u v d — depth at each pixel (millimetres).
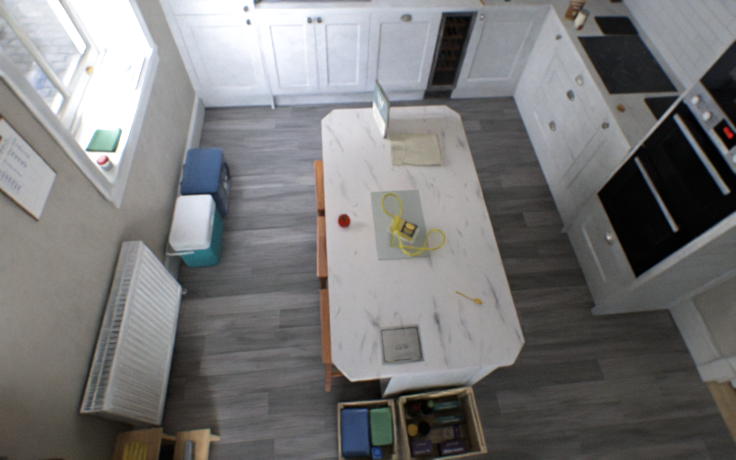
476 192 2082
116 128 2127
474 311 1751
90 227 1813
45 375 1489
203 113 3506
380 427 2195
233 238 2914
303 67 3277
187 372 2433
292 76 3340
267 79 3330
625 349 2623
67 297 1633
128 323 1883
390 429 2189
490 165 3373
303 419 2330
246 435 2275
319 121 3546
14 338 1355
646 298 2551
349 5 2888
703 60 2446
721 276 2322
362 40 3116
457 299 1776
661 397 2479
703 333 2528
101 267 1883
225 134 3421
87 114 2195
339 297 1757
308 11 2859
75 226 1708
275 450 2244
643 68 2658
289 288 2737
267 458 2223
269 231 2957
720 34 2333
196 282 2730
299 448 2254
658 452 2323
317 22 2956
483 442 2085
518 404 2422
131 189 2205
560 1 3035
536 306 2748
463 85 3590
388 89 3544
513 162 3401
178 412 2320
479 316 1740
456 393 2331
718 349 2449
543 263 2920
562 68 2938
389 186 2077
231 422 2306
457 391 2264
